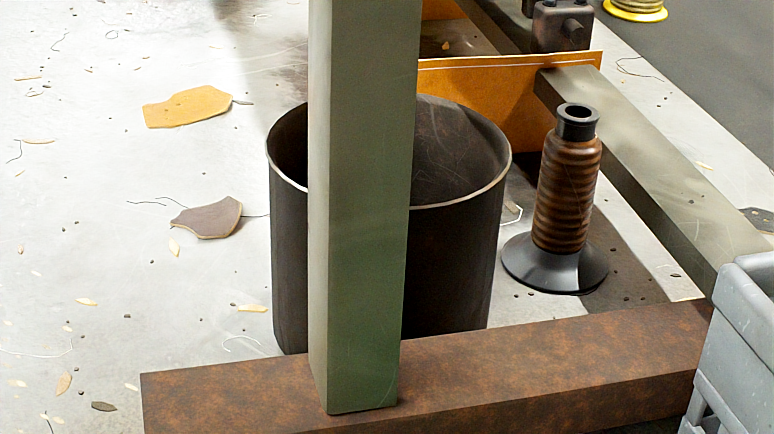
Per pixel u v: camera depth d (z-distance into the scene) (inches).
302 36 37.90
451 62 28.41
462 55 36.98
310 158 16.28
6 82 33.61
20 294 23.55
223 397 18.01
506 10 33.13
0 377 21.01
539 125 30.34
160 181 28.34
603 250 26.31
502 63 28.76
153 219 26.64
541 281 24.66
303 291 20.39
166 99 32.85
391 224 15.75
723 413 17.54
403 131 14.89
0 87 33.26
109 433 19.81
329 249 15.75
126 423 20.09
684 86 35.52
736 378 17.08
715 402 17.78
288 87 33.98
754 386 16.54
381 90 14.42
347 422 17.67
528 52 30.12
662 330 20.22
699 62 37.36
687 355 19.56
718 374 17.65
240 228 26.46
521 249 25.45
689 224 22.14
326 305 16.39
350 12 13.64
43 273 24.33
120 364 21.63
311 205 16.66
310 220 16.92
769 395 16.13
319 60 14.63
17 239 25.53
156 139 30.47
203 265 24.96
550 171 23.77
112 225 26.30
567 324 20.28
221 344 22.40
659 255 26.22
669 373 19.16
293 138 21.95
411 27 14.00
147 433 17.12
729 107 34.05
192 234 26.12
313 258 17.02
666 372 19.16
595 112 23.40
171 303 23.58
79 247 25.36
